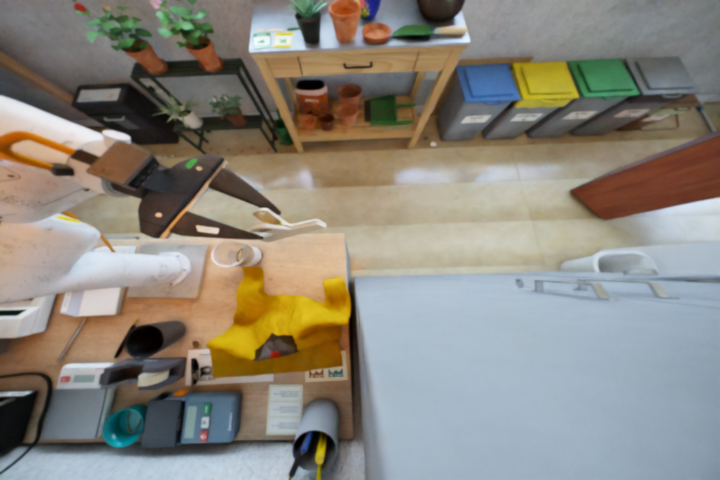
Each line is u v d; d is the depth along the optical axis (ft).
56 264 1.023
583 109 4.369
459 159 5.278
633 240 4.636
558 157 5.224
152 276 1.575
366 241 4.779
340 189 5.140
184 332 1.715
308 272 1.866
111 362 1.713
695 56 4.315
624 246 4.606
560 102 4.113
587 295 1.144
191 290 1.817
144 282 1.556
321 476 1.297
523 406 0.271
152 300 1.835
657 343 0.462
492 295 1.240
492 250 4.655
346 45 2.854
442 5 2.727
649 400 0.276
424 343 0.501
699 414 0.248
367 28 2.872
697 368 0.352
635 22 3.668
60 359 1.714
